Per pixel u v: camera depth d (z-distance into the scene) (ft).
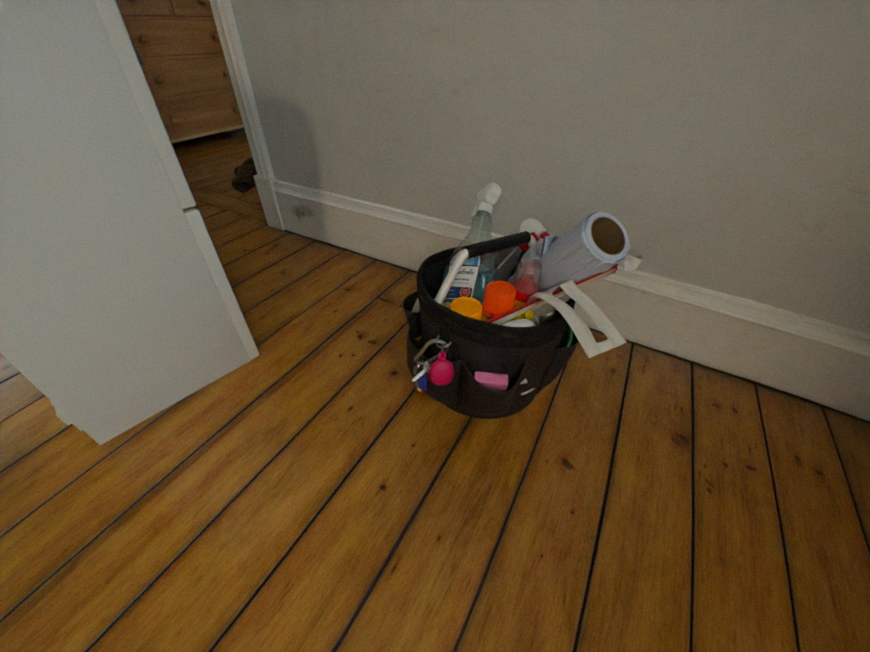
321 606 1.605
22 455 2.114
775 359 2.546
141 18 5.991
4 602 1.538
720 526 1.902
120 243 1.826
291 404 2.488
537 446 2.277
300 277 3.762
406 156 3.203
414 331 2.433
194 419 2.369
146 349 2.163
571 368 2.819
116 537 1.790
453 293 2.311
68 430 2.267
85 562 1.693
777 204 2.100
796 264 2.219
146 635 1.490
